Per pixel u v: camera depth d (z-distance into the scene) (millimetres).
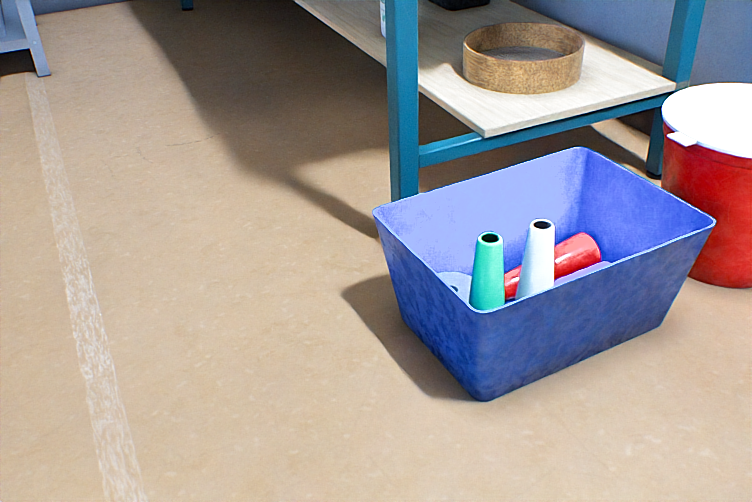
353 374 1134
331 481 971
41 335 1241
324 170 1682
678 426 1023
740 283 1258
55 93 2137
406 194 1318
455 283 1189
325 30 2508
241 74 2200
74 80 2217
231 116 1951
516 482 957
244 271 1369
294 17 2642
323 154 1748
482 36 1590
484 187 1230
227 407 1088
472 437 1022
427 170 1662
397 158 1277
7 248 1467
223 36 2500
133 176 1696
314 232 1469
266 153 1764
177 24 2631
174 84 2156
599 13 1812
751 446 989
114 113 1999
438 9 1918
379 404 1080
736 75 1496
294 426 1052
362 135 1824
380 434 1033
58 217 1558
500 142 1355
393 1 1128
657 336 1176
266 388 1117
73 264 1411
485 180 1226
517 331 990
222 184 1647
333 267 1368
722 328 1185
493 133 1331
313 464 995
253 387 1119
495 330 962
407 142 1263
